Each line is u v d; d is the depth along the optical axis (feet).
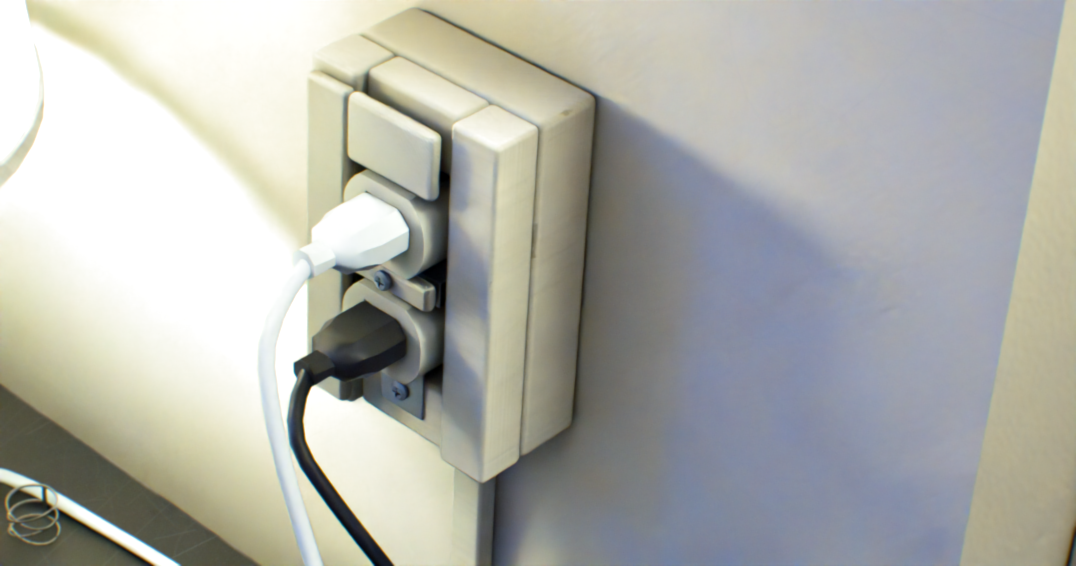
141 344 3.217
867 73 2.226
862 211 2.295
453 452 2.610
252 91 2.844
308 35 2.736
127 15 2.950
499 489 2.828
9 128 2.620
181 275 3.091
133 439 3.324
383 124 2.446
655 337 2.552
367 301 2.573
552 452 2.738
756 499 2.546
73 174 3.166
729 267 2.440
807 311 2.393
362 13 2.660
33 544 3.123
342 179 2.526
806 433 2.459
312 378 2.500
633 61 2.416
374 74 2.477
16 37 2.634
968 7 2.122
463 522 2.848
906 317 2.310
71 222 3.214
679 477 2.613
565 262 2.542
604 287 2.574
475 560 2.863
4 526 3.158
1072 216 2.245
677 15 2.353
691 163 2.419
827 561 2.512
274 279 2.960
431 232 2.473
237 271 3.006
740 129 2.357
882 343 2.343
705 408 2.544
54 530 3.157
